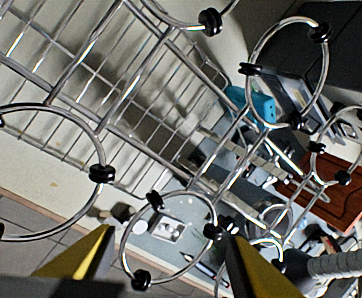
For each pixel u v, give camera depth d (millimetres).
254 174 792
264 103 550
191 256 790
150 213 678
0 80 459
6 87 466
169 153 648
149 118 597
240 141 708
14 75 465
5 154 499
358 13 553
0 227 201
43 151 497
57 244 1501
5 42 445
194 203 729
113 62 527
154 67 530
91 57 508
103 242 87
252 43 647
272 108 558
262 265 78
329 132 656
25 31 452
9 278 55
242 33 627
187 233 754
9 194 524
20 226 1384
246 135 709
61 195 569
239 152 523
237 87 636
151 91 579
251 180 794
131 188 635
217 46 611
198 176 266
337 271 640
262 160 486
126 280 1794
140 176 634
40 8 423
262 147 770
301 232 995
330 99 558
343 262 627
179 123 633
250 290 73
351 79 490
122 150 594
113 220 608
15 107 181
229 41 619
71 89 511
